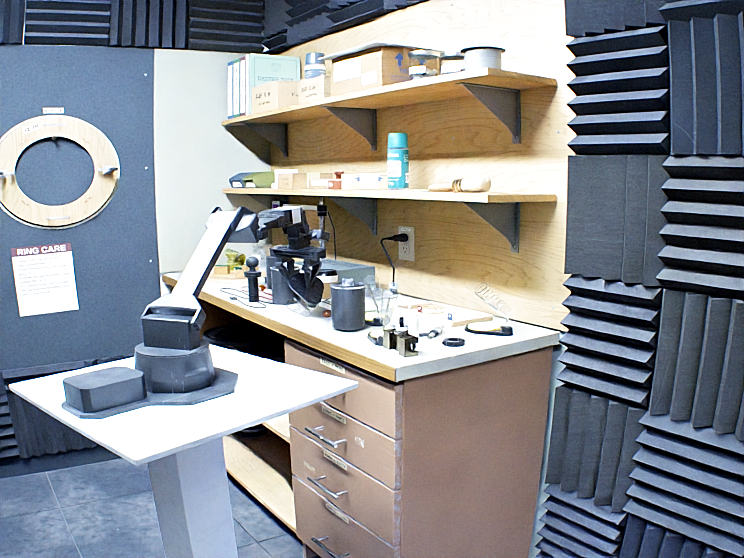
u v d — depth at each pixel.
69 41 1.989
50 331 2.141
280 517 1.809
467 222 1.645
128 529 1.822
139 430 0.853
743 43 0.954
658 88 1.139
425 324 1.518
